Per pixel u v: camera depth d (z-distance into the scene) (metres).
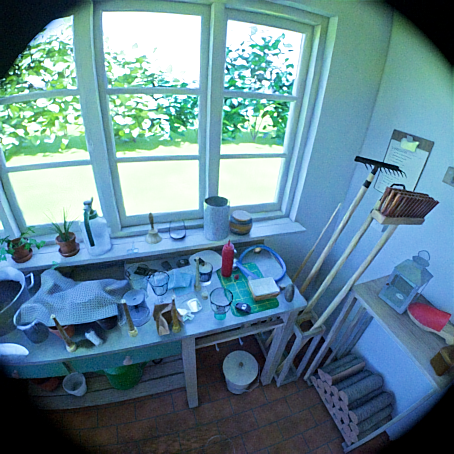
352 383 1.243
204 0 0.767
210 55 0.899
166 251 1.134
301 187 1.320
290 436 1.227
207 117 1.045
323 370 1.343
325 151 1.229
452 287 0.894
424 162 0.963
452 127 0.821
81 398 1.121
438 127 0.879
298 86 1.114
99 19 0.731
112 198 1.063
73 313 0.788
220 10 0.802
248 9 0.845
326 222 1.529
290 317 1.086
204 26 0.858
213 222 1.152
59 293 0.854
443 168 0.890
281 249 1.528
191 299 1.011
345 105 1.118
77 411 1.217
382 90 1.106
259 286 1.070
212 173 1.157
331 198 1.427
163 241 1.175
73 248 1.023
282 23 0.932
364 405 1.120
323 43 0.979
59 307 0.802
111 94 0.892
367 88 1.103
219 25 0.831
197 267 0.983
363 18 0.903
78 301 0.808
